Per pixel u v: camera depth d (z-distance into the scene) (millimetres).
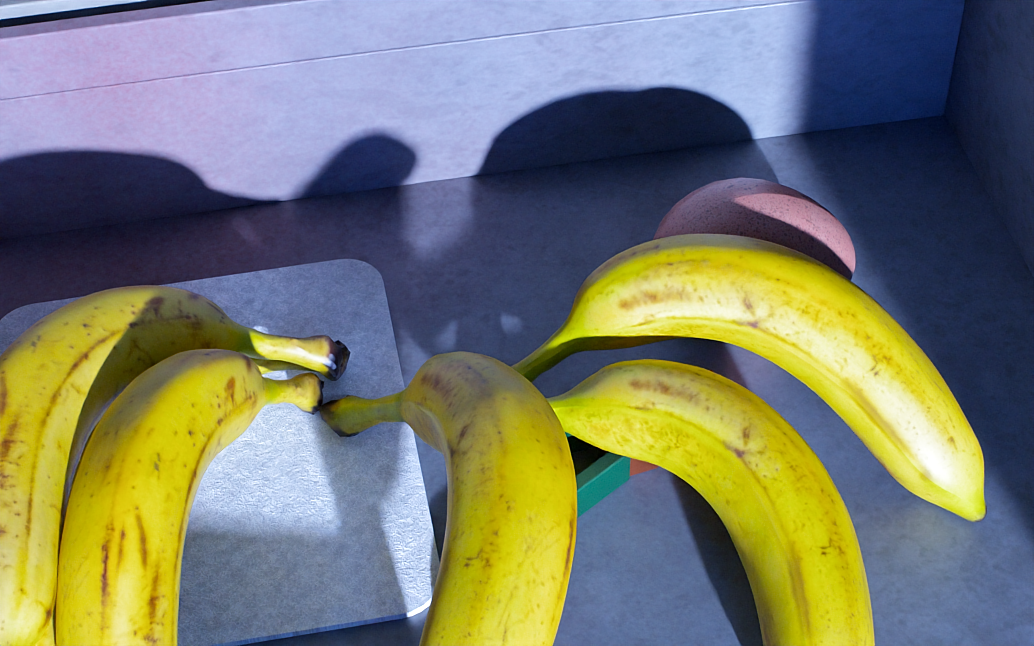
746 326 580
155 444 519
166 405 529
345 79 670
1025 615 565
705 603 571
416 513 594
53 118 656
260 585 574
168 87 656
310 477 605
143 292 580
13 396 532
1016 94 664
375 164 702
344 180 705
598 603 571
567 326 610
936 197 706
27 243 692
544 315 662
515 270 679
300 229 696
